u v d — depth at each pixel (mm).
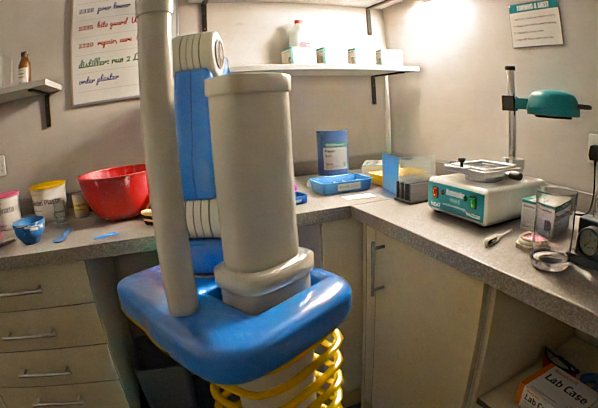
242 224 611
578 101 909
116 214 1136
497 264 686
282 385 627
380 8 1725
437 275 906
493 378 826
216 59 703
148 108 520
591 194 907
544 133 1059
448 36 1387
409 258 1012
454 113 1453
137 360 1359
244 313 599
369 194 1326
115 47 1365
